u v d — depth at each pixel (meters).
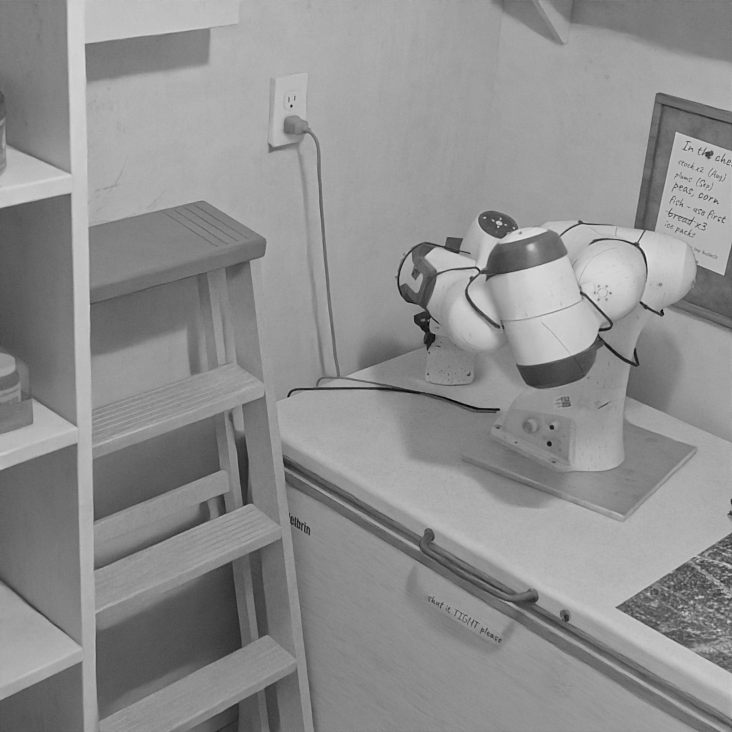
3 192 1.480
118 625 2.414
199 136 2.148
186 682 2.249
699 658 1.809
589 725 1.948
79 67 1.497
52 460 1.745
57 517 1.776
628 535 2.069
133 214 2.110
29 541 1.851
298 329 2.474
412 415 2.370
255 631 2.388
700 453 2.319
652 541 2.059
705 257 2.377
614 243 1.923
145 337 2.218
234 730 2.750
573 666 1.940
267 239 2.336
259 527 2.237
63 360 1.660
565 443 2.206
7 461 1.615
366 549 2.202
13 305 1.712
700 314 2.409
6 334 1.744
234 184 2.237
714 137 2.304
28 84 1.554
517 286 1.800
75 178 1.545
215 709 2.221
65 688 1.890
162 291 2.209
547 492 2.163
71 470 1.717
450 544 2.051
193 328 2.287
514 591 1.982
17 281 1.689
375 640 2.248
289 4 2.183
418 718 2.221
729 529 2.105
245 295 2.135
